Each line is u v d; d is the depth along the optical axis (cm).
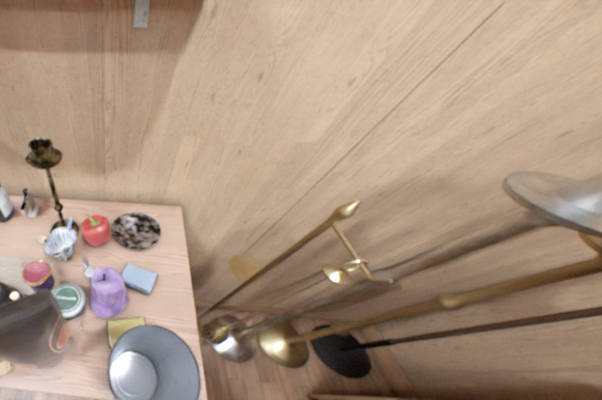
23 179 62.0
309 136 44.4
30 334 25.3
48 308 23.7
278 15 31.1
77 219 60.2
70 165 56.3
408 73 34.9
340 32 31.8
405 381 104.8
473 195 51.9
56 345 32.2
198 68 37.0
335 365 114.3
